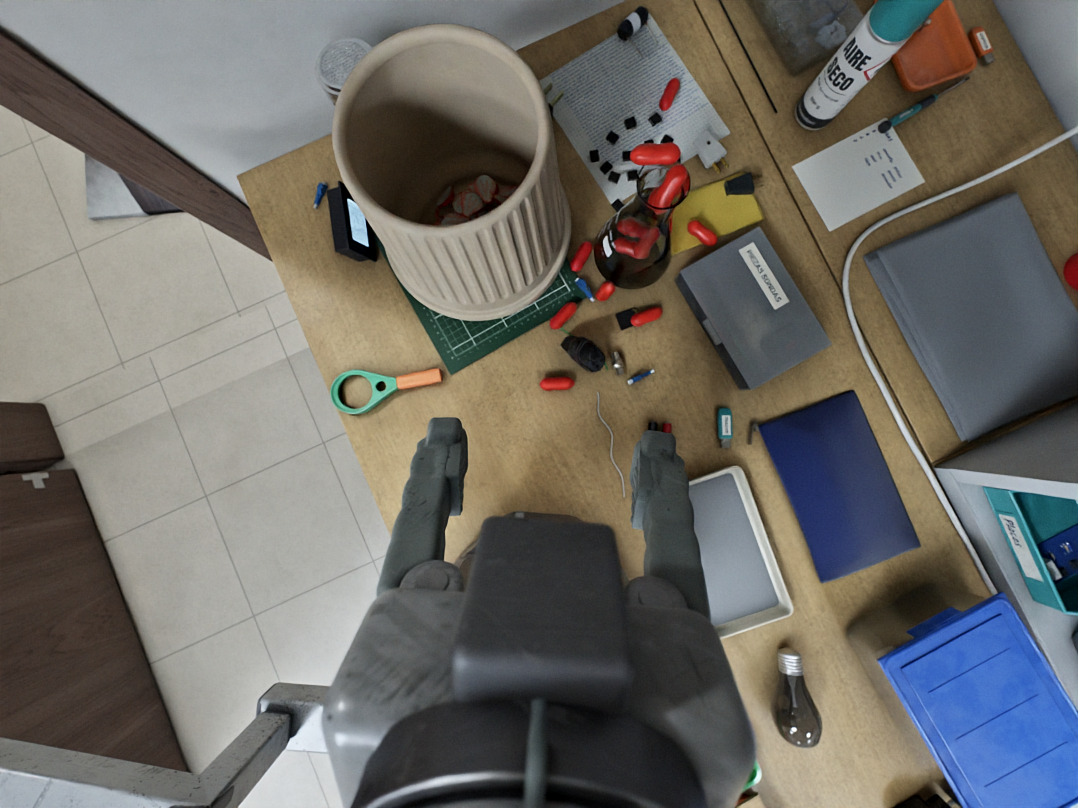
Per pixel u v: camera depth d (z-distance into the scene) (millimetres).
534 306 584
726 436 564
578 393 579
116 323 1367
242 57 497
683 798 70
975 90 593
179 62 475
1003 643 470
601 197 594
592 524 100
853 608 557
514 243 402
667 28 606
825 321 579
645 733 75
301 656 1298
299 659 1297
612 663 70
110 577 1301
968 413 560
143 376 1356
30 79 429
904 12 428
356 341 588
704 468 570
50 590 1155
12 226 1391
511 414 579
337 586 1308
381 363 586
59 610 1155
